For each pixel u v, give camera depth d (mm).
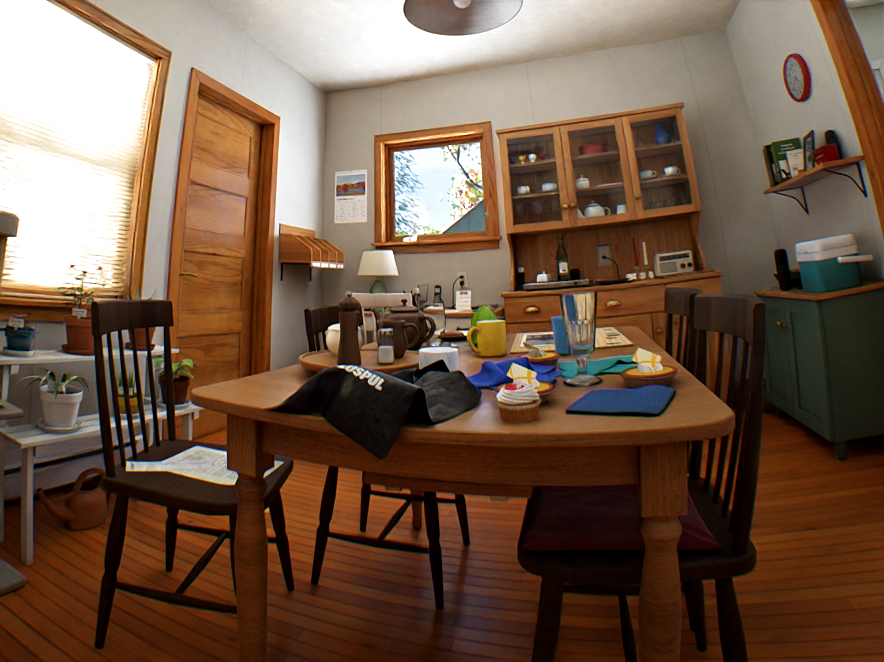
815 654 503
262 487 719
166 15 2599
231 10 3041
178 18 2691
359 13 3092
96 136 2079
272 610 889
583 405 628
